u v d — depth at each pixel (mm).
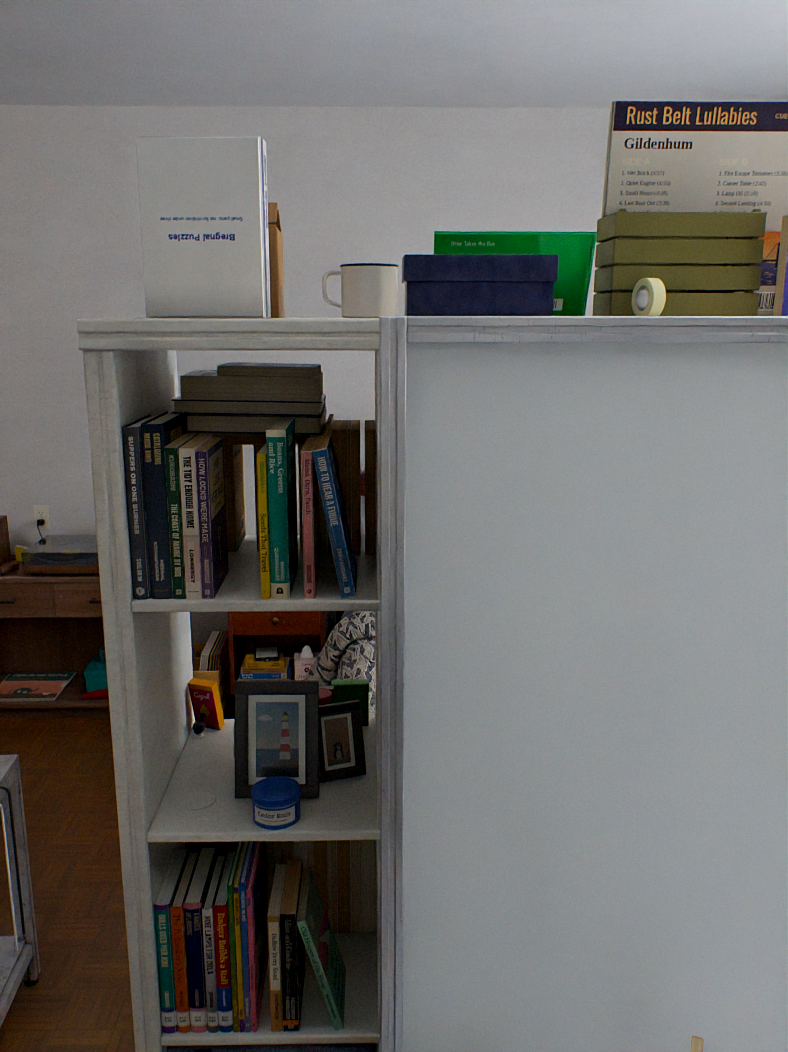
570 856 1222
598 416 1085
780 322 1037
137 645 1270
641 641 1153
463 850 1214
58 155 3971
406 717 1167
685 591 1140
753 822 1219
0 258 4066
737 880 1239
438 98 3791
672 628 1151
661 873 1232
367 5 2651
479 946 1249
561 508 1110
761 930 1259
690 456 1100
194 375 1389
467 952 1251
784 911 1253
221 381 1389
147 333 1147
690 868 1232
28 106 3923
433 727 1171
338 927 1628
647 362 1072
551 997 1272
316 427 1403
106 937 2730
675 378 1078
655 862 1228
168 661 1464
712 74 3410
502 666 1155
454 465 1093
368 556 1464
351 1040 1402
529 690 1164
